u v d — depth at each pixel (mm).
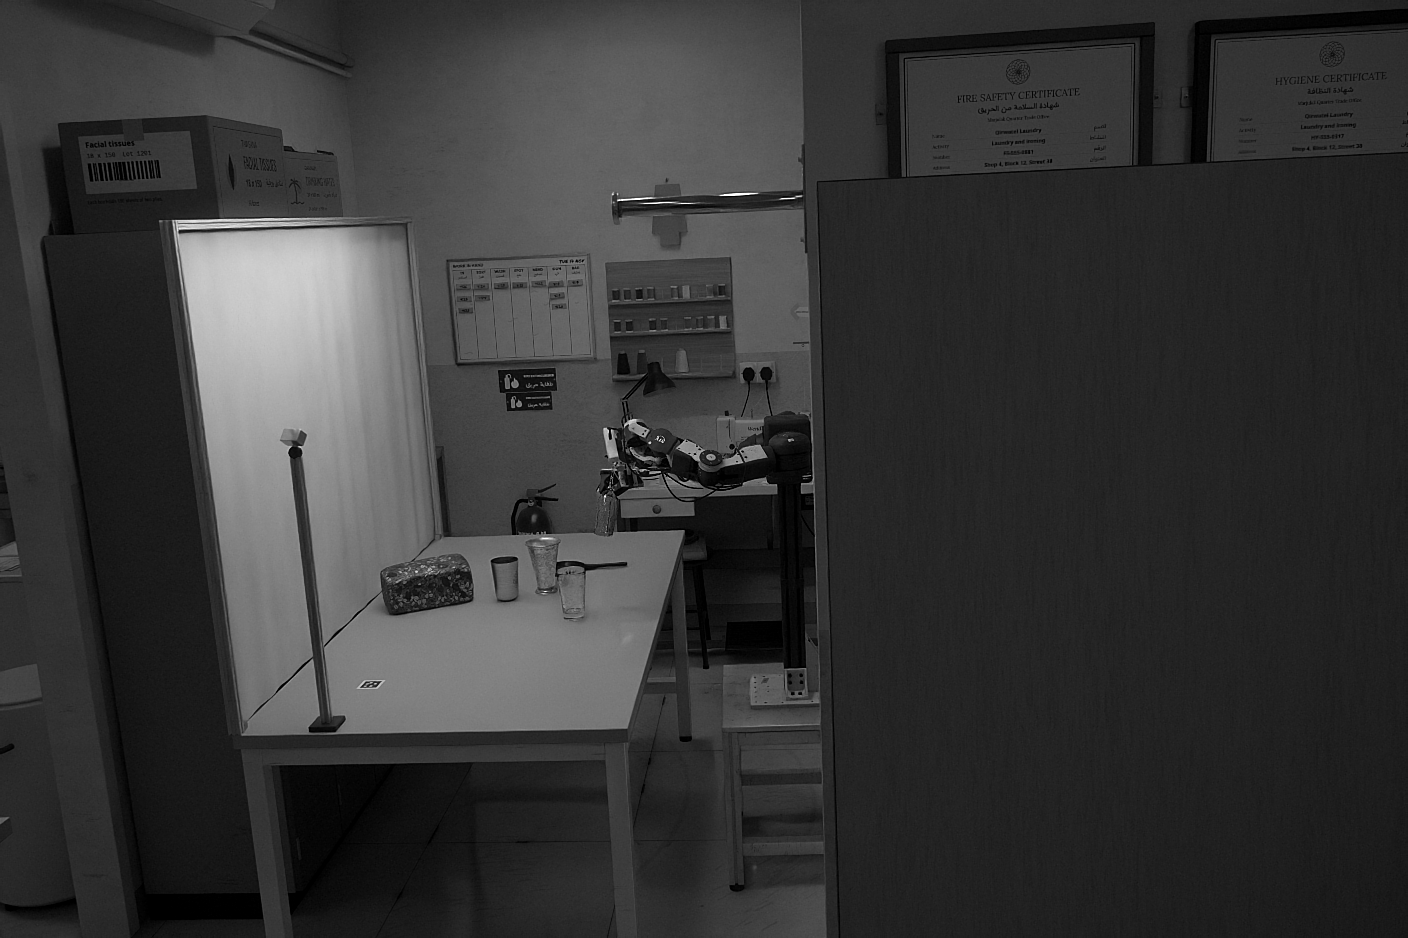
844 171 1574
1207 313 1115
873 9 1531
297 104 4477
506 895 3295
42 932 3224
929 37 1519
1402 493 1119
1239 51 1506
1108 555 1144
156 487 2997
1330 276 1104
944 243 1125
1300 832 1159
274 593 2837
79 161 2895
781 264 5021
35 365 2868
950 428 1142
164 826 3191
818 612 1700
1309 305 1108
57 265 2897
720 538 5281
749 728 3160
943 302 1130
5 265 2823
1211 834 1165
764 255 5018
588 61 4904
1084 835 1174
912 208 1123
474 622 3249
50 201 2941
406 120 4999
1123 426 1131
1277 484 1126
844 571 1163
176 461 2979
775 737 3165
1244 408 1121
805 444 3038
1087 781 1168
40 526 2952
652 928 3109
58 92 2988
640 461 3366
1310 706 1146
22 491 2936
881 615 1165
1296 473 1124
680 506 4663
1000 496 1145
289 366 2961
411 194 5060
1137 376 1125
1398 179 1091
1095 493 1139
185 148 2882
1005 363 1132
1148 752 1161
